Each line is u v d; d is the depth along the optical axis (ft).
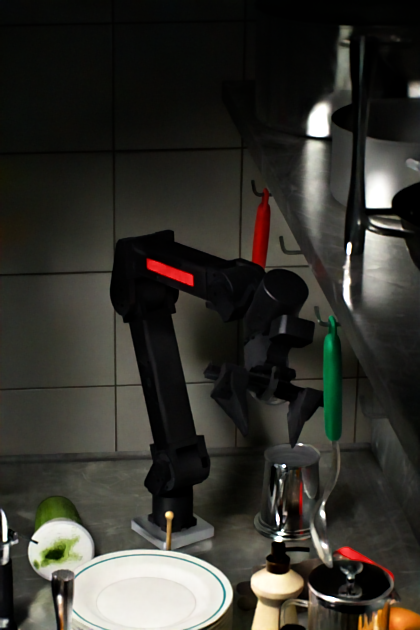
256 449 9.212
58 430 9.179
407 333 5.045
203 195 8.739
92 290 8.889
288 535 8.300
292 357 9.120
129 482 8.906
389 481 8.855
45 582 7.946
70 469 9.052
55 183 8.655
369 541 8.300
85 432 9.195
